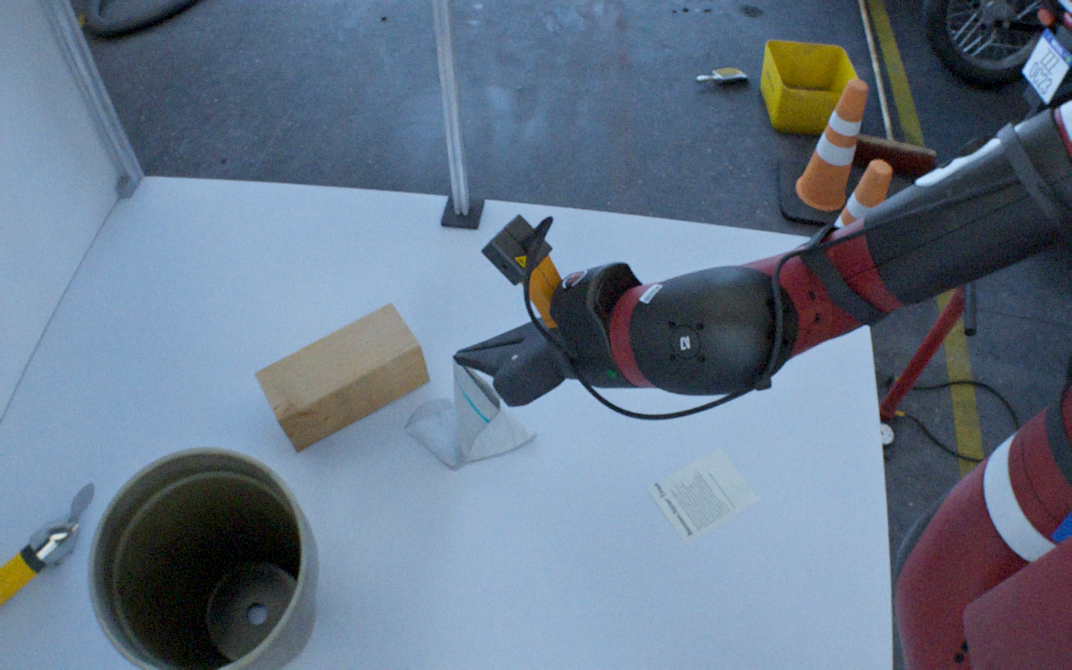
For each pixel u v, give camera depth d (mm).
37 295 1054
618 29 2909
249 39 2875
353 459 982
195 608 824
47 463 951
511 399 683
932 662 519
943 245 524
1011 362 2051
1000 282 2225
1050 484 435
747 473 984
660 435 1014
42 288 1065
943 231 520
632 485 972
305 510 938
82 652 804
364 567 899
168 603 775
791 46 2589
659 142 2519
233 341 1081
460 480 970
